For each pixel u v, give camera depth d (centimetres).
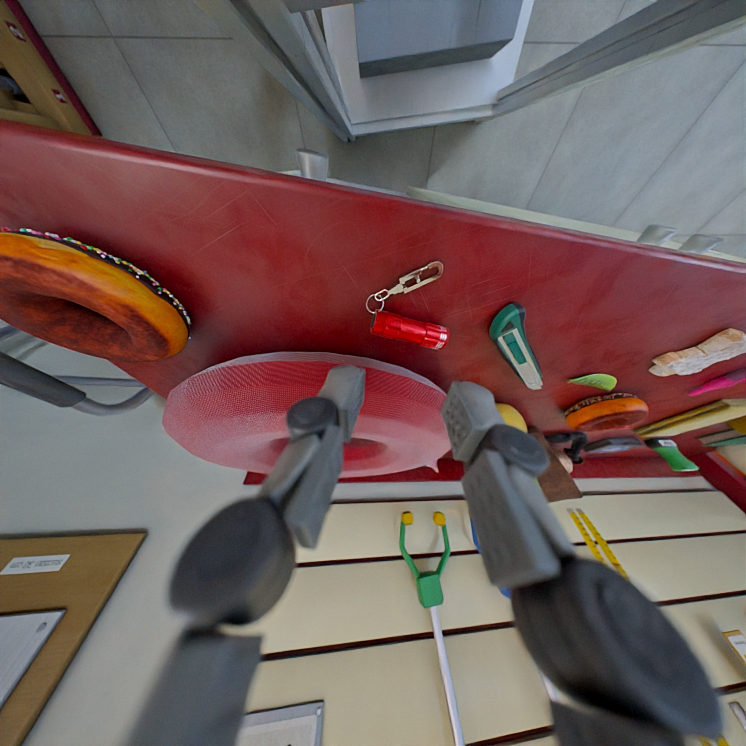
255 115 56.3
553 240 11.4
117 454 44.7
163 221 10.1
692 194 74.2
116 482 41.3
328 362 14.3
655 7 20.9
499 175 68.1
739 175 70.4
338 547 37.9
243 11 9.7
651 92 55.6
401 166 65.5
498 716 28.1
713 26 17.6
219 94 53.3
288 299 13.9
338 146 61.5
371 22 34.6
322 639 30.4
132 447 46.1
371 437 18.4
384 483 48.6
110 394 53.9
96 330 12.6
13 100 48.9
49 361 58.0
